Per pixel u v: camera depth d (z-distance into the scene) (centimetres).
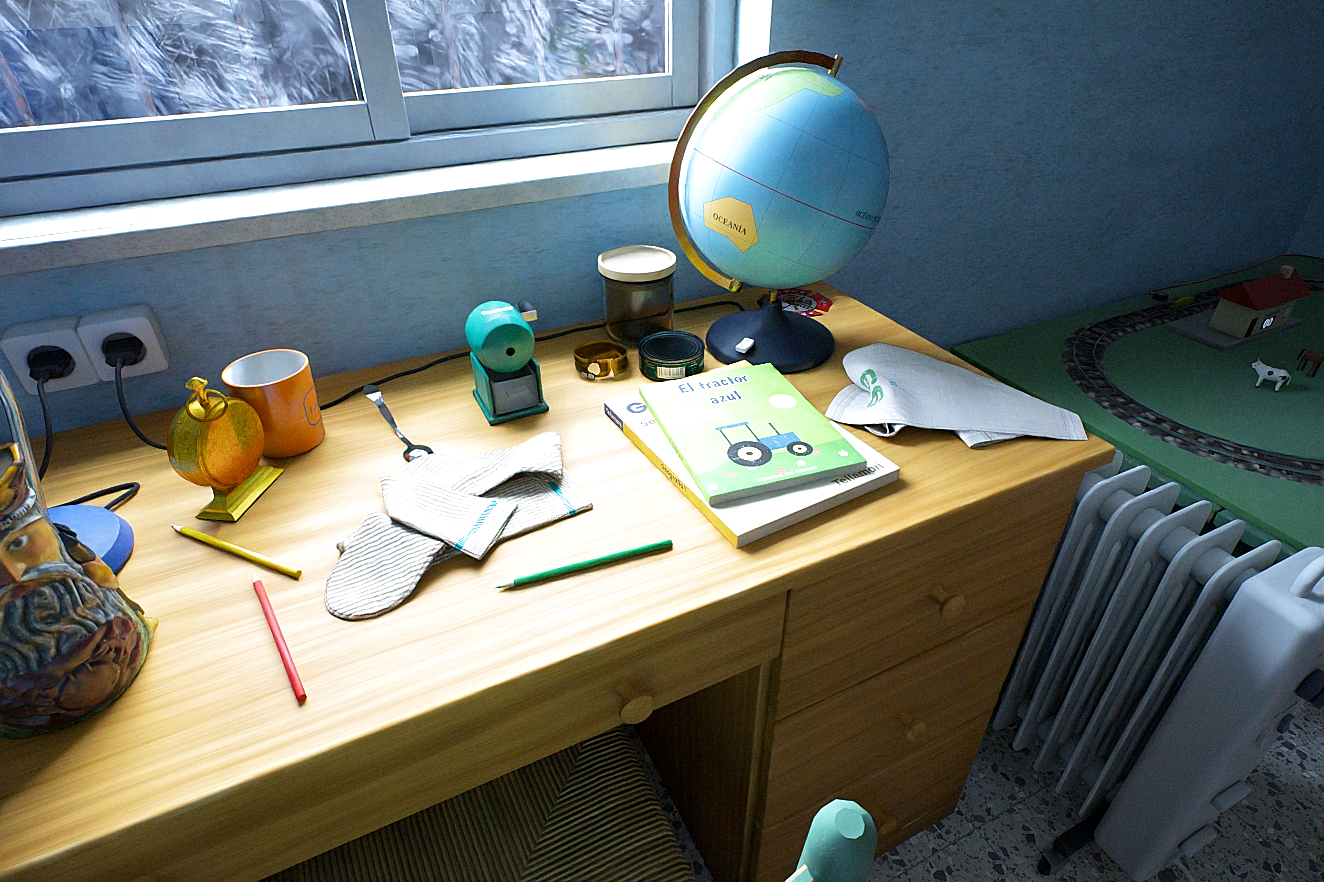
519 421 84.7
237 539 68.1
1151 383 133.1
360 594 61.5
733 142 78.4
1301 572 77.8
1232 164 162.5
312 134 90.2
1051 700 114.7
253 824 52.5
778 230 79.7
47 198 81.3
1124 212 153.8
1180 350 143.8
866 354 91.2
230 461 69.2
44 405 72.5
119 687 53.3
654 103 110.5
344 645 57.8
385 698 53.7
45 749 50.4
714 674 69.4
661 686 66.5
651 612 60.5
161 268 81.7
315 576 64.1
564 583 63.3
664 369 90.6
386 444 80.9
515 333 80.4
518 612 60.6
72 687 50.3
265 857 54.7
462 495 71.5
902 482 74.9
